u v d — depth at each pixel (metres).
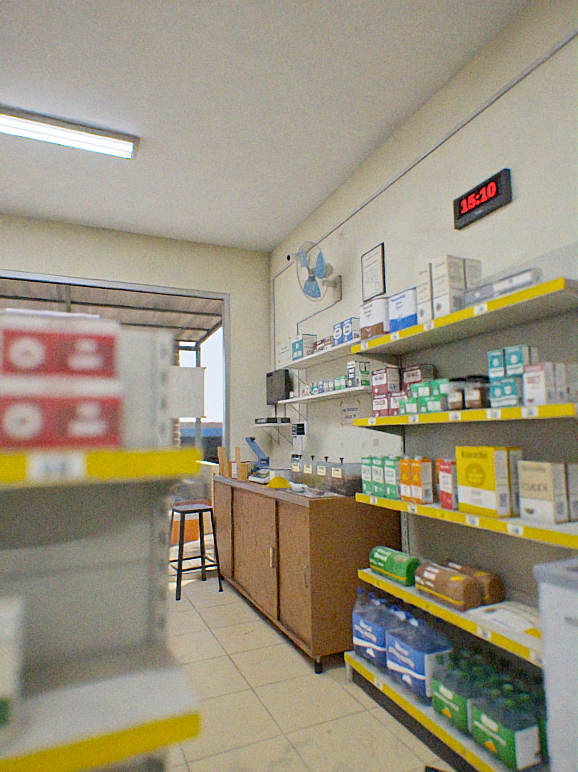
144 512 0.892
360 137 2.911
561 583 1.136
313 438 3.752
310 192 3.560
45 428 0.635
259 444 4.485
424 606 1.997
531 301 1.625
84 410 0.657
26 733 0.614
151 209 3.778
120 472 0.644
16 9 2.002
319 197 3.637
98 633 0.841
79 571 0.839
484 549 2.103
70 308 5.674
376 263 2.988
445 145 2.466
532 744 1.528
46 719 0.644
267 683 2.381
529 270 1.673
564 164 1.856
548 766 1.554
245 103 2.594
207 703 2.213
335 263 3.496
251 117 2.709
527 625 1.657
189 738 0.647
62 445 0.642
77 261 3.993
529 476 1.669
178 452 0.678
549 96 1.923
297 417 4.031
